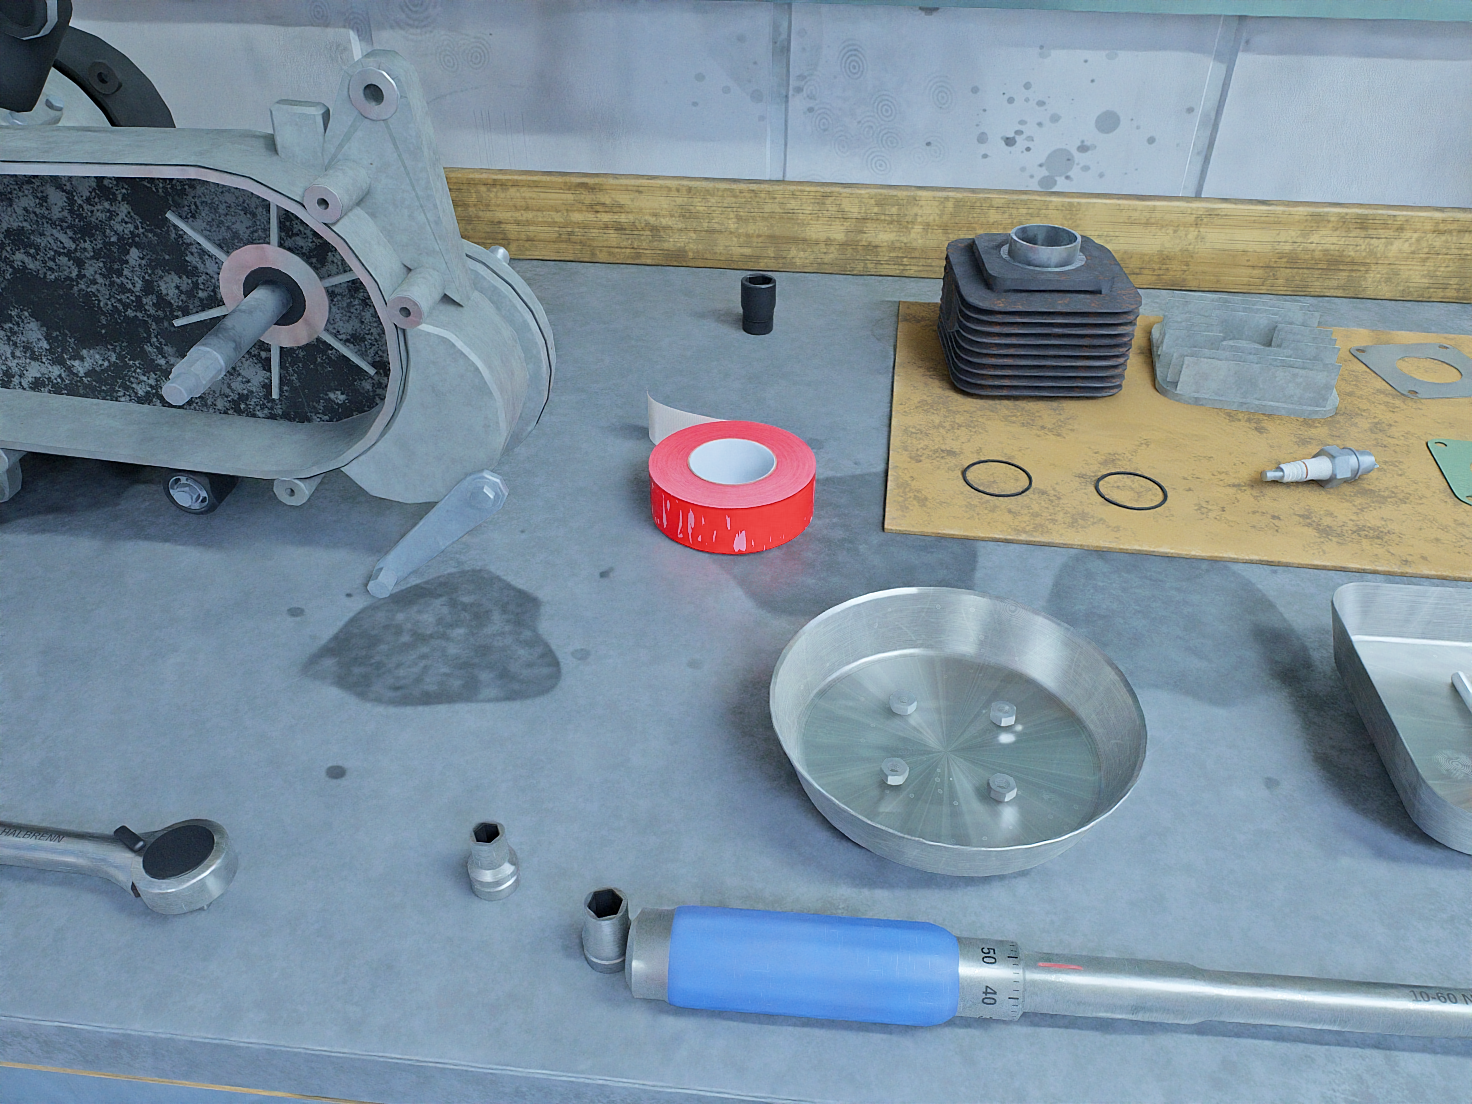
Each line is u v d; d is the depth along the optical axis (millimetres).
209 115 899
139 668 514
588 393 735
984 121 840
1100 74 813
